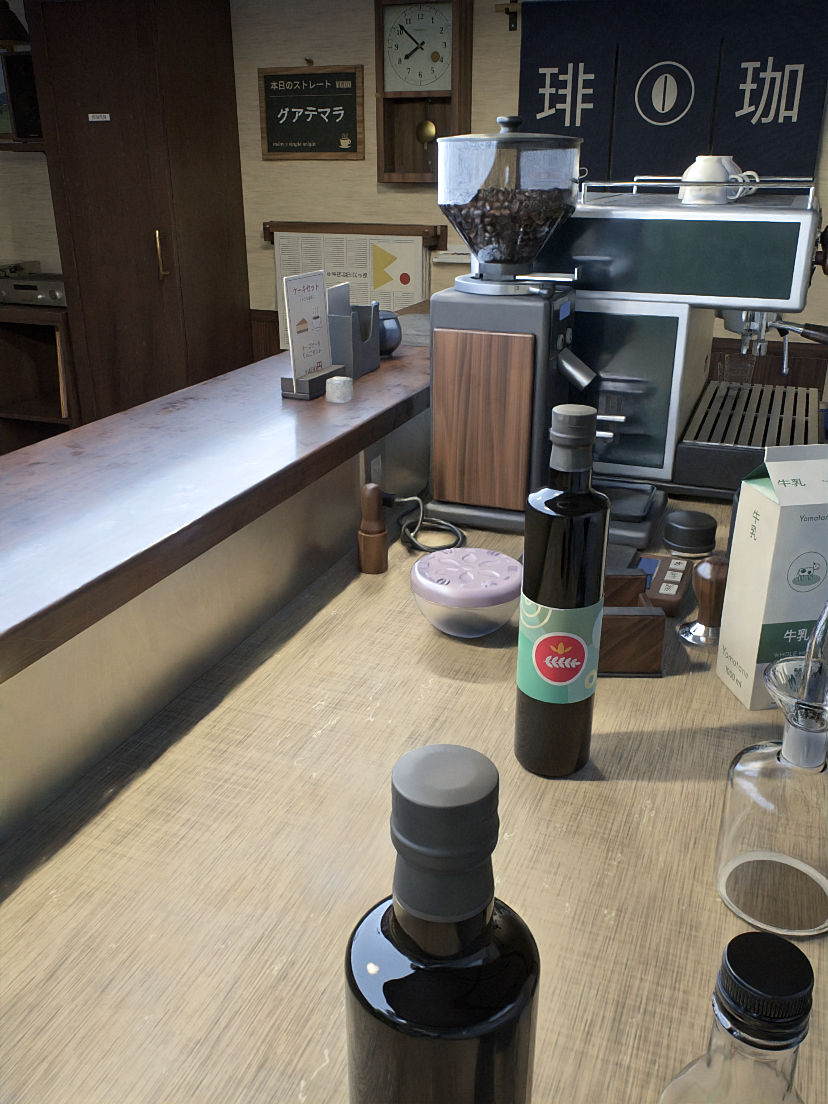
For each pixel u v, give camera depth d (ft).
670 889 2.121
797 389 5.388
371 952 0.971
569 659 2.351
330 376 4.275
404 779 0.896
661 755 2.595
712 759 2.578
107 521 2.773
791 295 3.974
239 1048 1.743
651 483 4.479
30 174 11.932
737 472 4.316
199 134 10.071
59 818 2.348
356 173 10.436
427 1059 0.912
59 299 10.998
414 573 3.180
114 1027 1.785
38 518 2.796
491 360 3.853
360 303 10.659
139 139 9.662
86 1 9.332
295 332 4.110
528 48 9.206
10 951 1.956
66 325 10.949
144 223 9.989
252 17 10.229
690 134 8.974
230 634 3.124
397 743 2.648
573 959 1.936
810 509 2.574
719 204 4.096
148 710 2.748
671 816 2.356
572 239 4.201
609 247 4.158
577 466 2.214
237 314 11.242
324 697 2.873
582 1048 1.743
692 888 2.124
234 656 3.109
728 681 2.915
